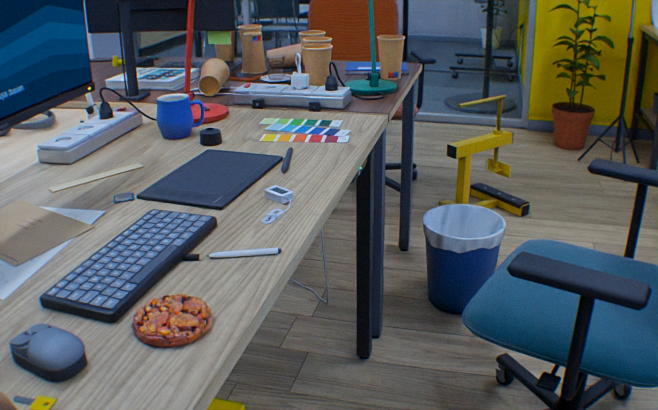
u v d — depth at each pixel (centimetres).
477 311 124.4
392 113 164.9
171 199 107.5
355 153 130.8
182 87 192.6
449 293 201.2
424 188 306.3
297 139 139.9
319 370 178.6
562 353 111.3
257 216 102.3
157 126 152.5
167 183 114.3
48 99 101.3
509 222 268.9
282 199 106.6
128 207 106.2
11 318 73.7
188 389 62.5
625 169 142.0
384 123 154.0
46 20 97.8
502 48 692.3
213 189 111.3
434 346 188.3
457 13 713.1
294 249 91.4
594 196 294.2
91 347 68.8
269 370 178.6
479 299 128.5
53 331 65.3
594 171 144.8
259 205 106.4
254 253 89.4
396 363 181.1
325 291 219.2
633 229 145.6
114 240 90.7
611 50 364.2
